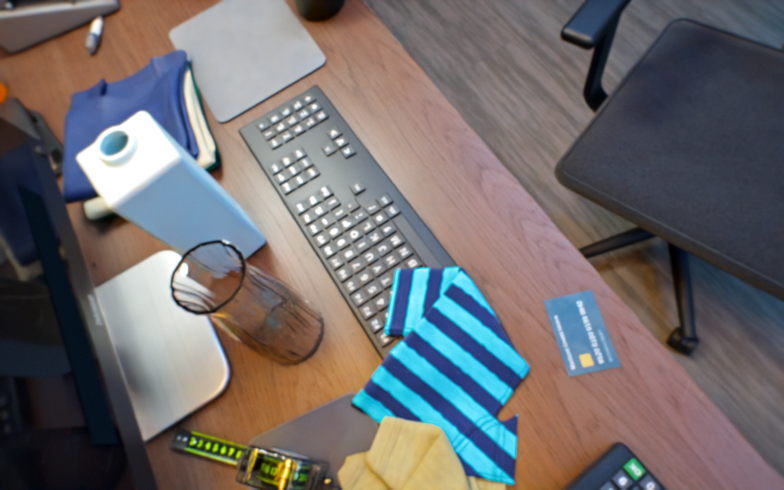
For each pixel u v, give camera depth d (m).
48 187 0.598
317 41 0.792
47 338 0.449
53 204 0.585
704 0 1.586
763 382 1.159
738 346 1.195
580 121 1.500
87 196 0.698
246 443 0.570
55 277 0.507
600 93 1.058
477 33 1.699
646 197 0.892
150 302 0.649
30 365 0.416
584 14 0.807
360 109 0.726
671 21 1.038
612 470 0.476
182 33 0.845
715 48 0.977
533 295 0.577
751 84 0.937
